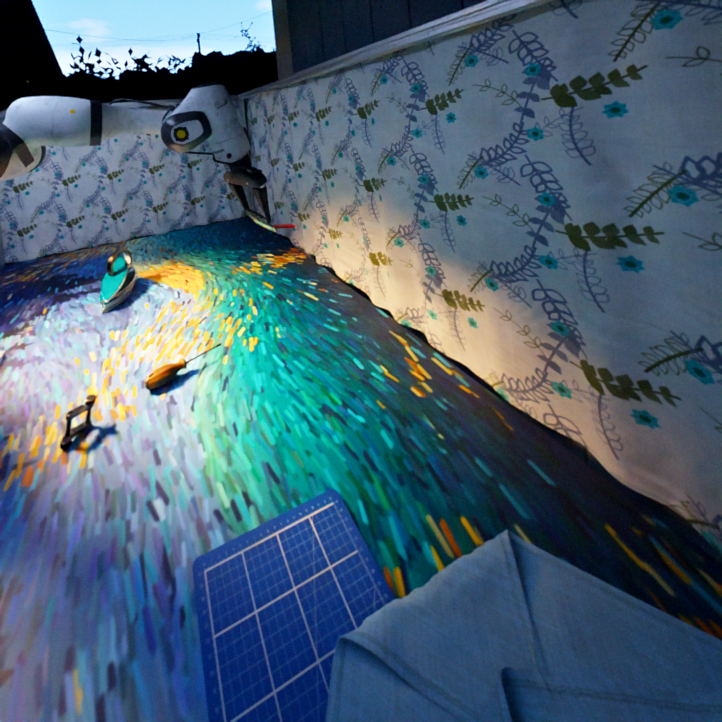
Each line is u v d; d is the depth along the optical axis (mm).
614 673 281
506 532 372
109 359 738
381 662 297
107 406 611
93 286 1105
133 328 846
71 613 349
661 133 361
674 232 358
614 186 404
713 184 329
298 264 1120
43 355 774
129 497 455
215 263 1193
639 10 368
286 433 525
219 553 384
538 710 267
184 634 327
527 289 505
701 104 332
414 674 287
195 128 617
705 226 336
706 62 328
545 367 493
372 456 478
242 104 1721
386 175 769
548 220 475
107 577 375
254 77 5396
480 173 552
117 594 360
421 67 658
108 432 557
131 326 856
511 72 500
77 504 452
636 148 384
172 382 653
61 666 315
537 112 473
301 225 1252
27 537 420
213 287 1019
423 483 437
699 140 335
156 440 534
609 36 396
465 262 599
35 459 522
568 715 264
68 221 1471
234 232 1510
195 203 1675
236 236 1455
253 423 548
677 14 342
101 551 399
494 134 529
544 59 455
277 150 1396
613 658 289
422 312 723
